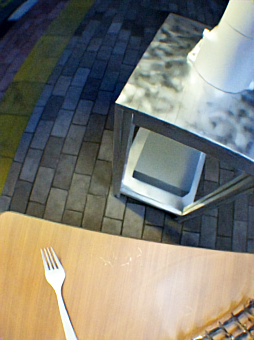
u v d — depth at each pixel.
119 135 0.494
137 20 1.620
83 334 0.248
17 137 1.158
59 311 0.256
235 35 0.301
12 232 0.287
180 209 0.932
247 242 1.050
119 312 0.262
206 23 1.722
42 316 0.252
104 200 1.076
